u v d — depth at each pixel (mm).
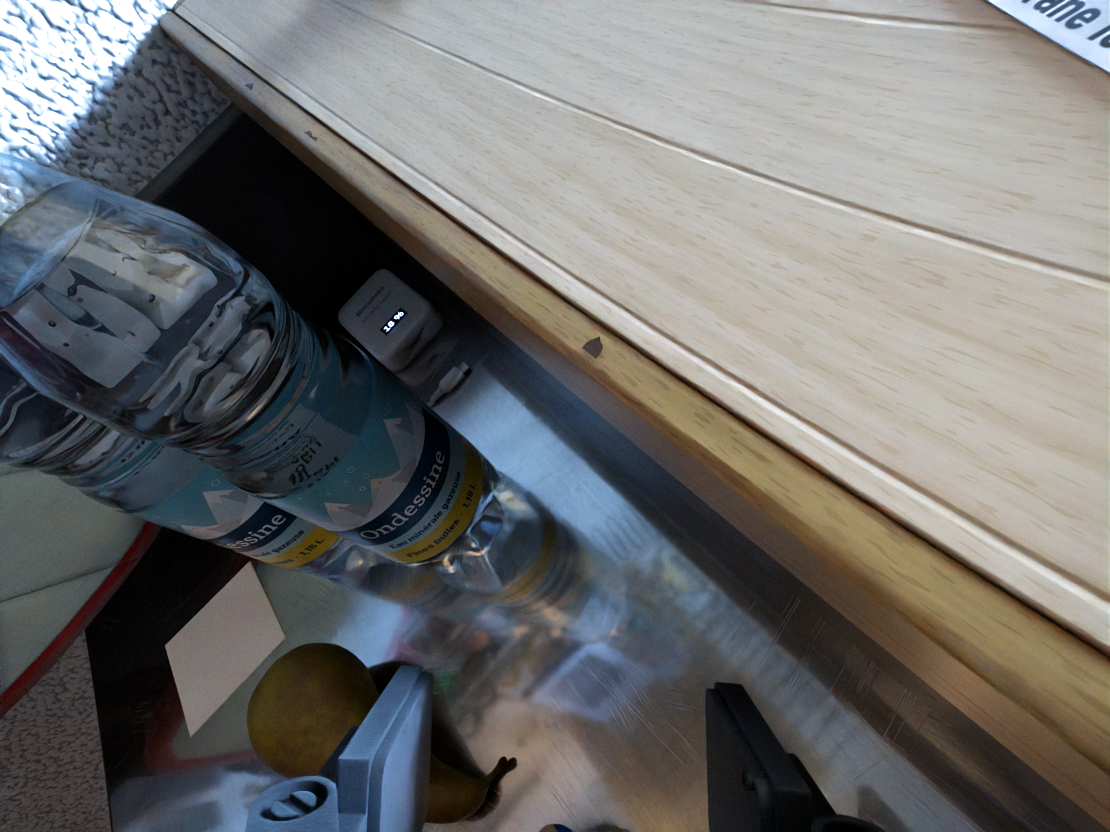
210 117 457
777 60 166
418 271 545
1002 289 116
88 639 515
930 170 133
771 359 128
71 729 671
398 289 517
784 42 168
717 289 142
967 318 116
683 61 183
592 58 203
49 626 439
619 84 191
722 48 178
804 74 160
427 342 500
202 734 423
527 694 338
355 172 240
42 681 624
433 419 336
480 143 211
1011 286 116
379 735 116
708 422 128
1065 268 113
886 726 269
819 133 149
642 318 148
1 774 656
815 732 277
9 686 434
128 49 420
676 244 154
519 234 182
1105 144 121
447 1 264
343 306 540
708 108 170
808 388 122
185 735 429
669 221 158
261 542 367
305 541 381
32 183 429
